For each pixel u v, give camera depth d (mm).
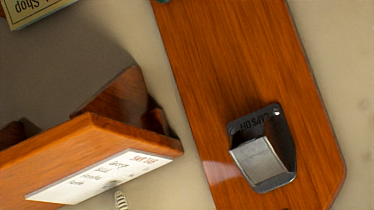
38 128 1321
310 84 1161
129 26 1291
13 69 1351
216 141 1196
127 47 1287
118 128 1094
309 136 1151
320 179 1138
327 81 1173
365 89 1154
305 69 1166
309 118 1155
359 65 1161
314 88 1159
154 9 1258
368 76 1155
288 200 1149
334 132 1155
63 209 1286
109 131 1075
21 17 1343
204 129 1205
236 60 1203
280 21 1188
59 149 1077
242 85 1194
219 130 1197
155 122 1232
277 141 1146
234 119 1191
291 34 1180
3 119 1345
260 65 1189
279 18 1189
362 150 1144
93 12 1316
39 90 1330
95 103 1123
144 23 1283
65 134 1055
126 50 1287
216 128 1199
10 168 1088
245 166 1137
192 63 1225
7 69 1355
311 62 1185
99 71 1298
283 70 1177
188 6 1240
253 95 1187
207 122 1205
